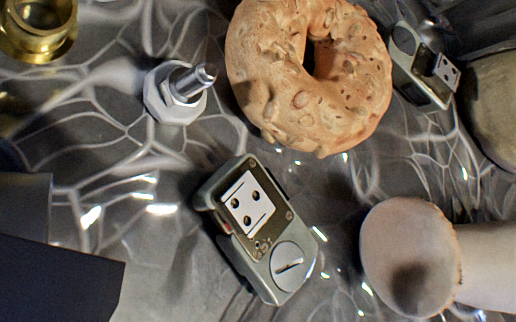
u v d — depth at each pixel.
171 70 0.184
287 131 0.195
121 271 0.109
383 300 0.194
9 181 0.133
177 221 0.179
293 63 0.192
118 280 0.108
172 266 0.172
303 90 0.190
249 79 0.193
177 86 0.181
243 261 0.172
